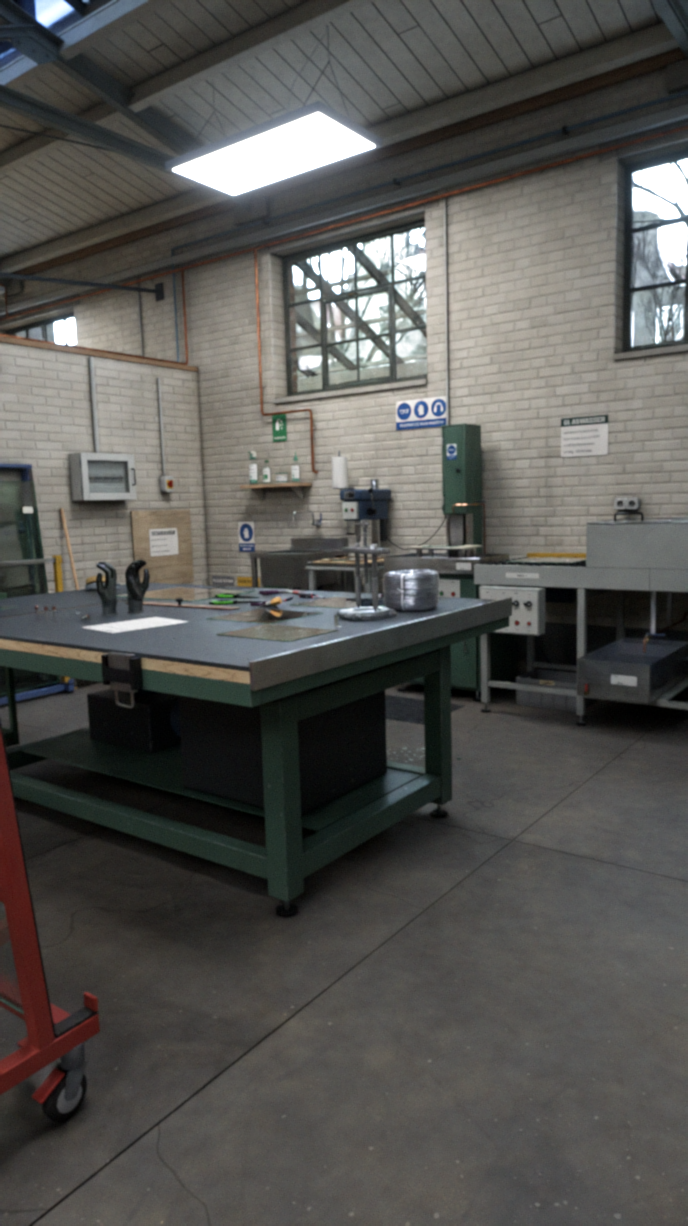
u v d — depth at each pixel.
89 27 4.795
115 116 5.520
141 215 6.916
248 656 2.190
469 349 5.479
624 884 2.654
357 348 6.188
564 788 3.546
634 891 2.605
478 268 5.371
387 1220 1.436
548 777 3.692
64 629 2.796
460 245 5.426
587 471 5.109
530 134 5.062
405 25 4.633
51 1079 1.673
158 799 3.557
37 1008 1.613
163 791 3.656
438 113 5.219
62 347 5.906
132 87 5.404
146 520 6.600
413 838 3.065
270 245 6.296
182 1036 1.954
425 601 2.968
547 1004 2.036
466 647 5.074
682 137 4.561
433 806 3.382
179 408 6.838
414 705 5.037
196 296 6.883
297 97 5.338
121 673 2.301
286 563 6.058
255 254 6.385
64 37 4.944
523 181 5.120
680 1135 1.608
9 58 5.297
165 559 6.783
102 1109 1.723
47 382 5.839
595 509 5.107
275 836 2.470
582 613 4.427
